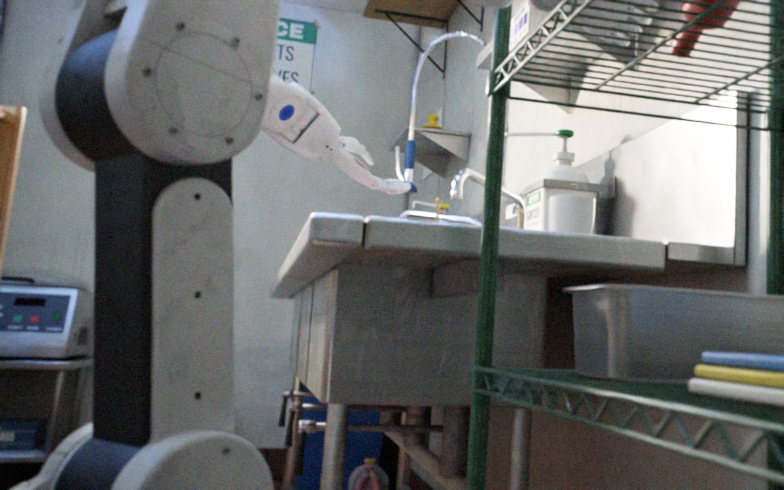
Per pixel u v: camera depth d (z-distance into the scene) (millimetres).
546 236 1362
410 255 1579
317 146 1574
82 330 4120
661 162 1746
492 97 1254
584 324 1050
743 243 1456
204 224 945
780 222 1350
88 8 993
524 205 2454
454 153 3523
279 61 4817
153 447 887
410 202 4816
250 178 4689
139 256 913
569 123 2387
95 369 962
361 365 1813
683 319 986
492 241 1219
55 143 988
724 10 1018
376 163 4887
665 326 980
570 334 2223
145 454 880
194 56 914
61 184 4436
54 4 4547
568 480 2142
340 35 4933
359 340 1818
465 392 1865
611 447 1916
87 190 4464
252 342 4577
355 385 1805
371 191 4857
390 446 4651
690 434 1588
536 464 2380
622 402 1882
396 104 4966
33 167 4413
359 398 1804
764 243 1411
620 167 1945
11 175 1874
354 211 4816
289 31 4856
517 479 1880
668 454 1662
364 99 4919
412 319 1853
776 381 679
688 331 987
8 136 1885
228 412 952
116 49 889
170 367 908
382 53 4986
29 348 3762
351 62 4929
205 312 939
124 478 866
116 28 1015
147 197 914
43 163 4428
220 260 956
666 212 1703
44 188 4413
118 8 983
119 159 946
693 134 1627
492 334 1203
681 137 1673
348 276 1827
